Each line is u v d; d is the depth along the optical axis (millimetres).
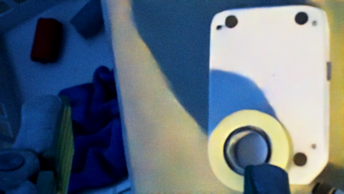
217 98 594
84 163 1624
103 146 1617
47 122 230
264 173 252
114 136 1570
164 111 658
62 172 225
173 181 639
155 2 689
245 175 257
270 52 585
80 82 1719
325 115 574
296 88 576
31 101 240
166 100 661
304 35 578
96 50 1727
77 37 1751
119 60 691
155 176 644
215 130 571
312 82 573
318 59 573
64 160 230
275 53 584
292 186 608
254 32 591
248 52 591
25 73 1772
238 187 561
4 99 1714
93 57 1725
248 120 565
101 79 1644
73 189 1587
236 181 562
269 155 565
